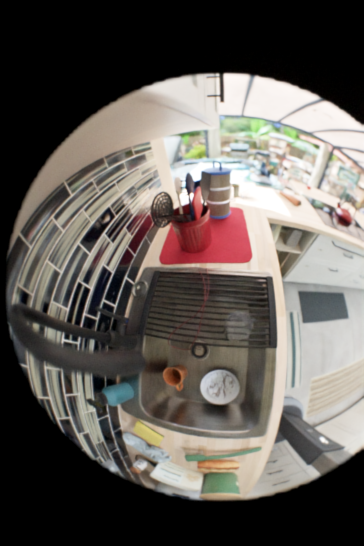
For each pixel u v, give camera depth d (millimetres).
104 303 291
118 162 187
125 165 223
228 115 927
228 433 220
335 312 1256
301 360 1056
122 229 335
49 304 97
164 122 76
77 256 179
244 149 2774
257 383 346
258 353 402
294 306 1335
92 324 235
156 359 415
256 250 515
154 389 358
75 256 172
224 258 490
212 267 479
